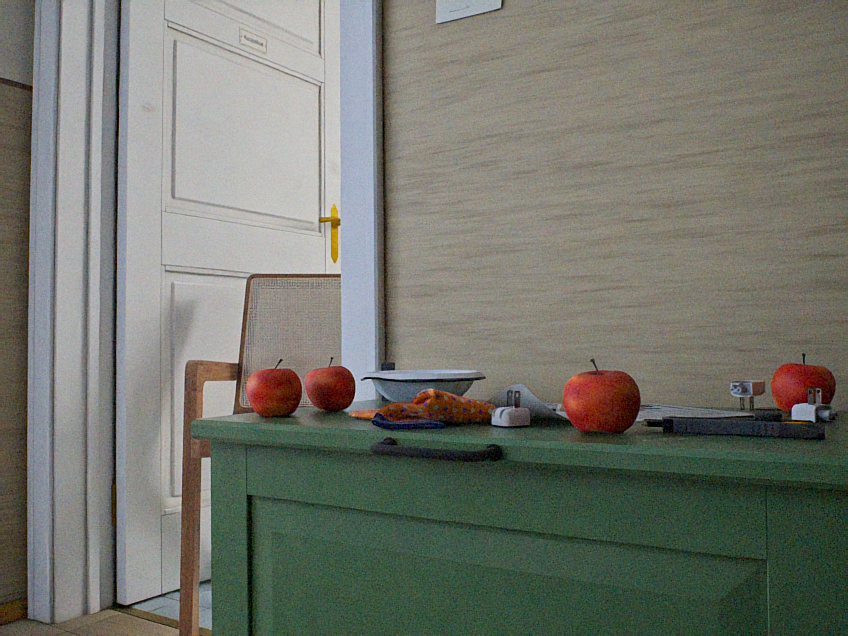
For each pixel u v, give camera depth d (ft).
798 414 2.492
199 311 6.856
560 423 2.551
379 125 4.231
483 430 2.375
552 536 2.180
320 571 2.610
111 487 6.210
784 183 3.147
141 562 6.239
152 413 6.388
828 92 3.067
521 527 2.211
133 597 6.161
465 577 2.309
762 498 1.868
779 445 1.929
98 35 6.200
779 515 1.845
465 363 3.932
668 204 3.404
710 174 3.309
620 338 3.501
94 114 6.151
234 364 6.462
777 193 3.161
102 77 6.222
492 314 3.860
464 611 2.307
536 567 2.190
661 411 2.867
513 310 3.798
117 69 6.430
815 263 3.076
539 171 3.748
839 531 1.774
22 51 6.065
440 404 2.475
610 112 3.562
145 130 6.427
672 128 3.404
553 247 3.695
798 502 1.823
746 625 1.889
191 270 6.791
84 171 6.103
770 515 1.856
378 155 4.214
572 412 2.235
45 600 5.750
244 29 7.389
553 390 3.668
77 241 6.032
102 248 6.222
